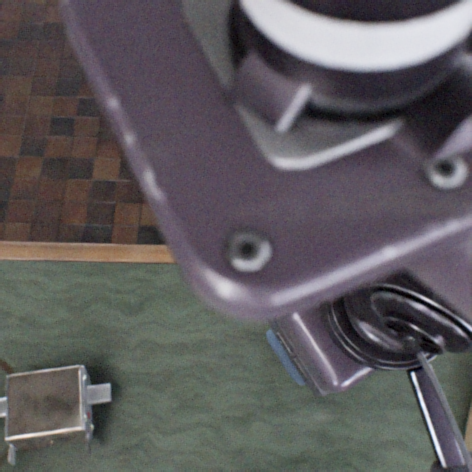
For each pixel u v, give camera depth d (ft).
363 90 0.281
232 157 0.292
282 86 0.290
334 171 0.288
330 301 1.239
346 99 0.286
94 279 1.880
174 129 0.298
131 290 1.865
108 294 1.861
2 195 5.306
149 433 1.700
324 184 0.285
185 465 1.666
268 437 1.692
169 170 0.289
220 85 0.308
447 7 0.254
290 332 1.302
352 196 0.283
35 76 5.805
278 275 0.268
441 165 0.287
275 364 1.772
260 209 0.281
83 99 5.698
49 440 1.655
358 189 0.284
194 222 0.278
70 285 1.874
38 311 1.842
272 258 0.271
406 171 0.288
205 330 1.813
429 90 0.295
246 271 0.268
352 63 0.268
